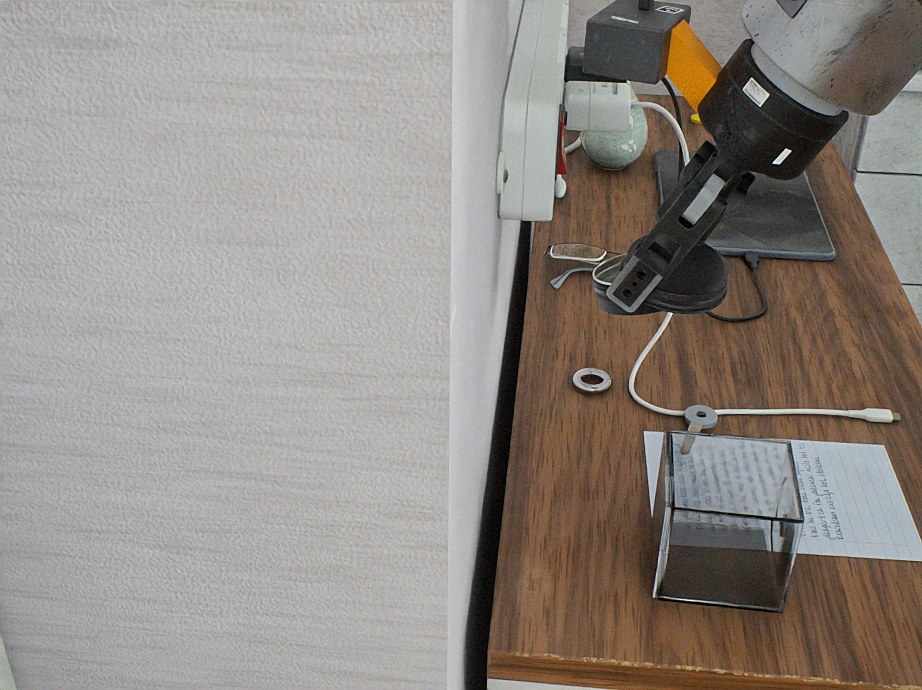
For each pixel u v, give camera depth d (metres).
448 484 0.495
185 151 0.423
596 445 0.833
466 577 0.661
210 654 0.569
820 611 0.692
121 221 0.441
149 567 0.541
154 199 0.435
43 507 0.527
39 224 0.446
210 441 0.496
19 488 0.522
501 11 0.640
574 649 0.663
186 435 0.495
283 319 0.458
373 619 0.544
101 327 0.469
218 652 0.568
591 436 0.842
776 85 0.618
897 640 0.672
